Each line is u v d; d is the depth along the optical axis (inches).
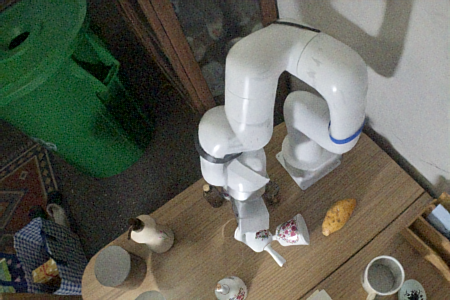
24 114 48.98
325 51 18.11
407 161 34.39
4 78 46.26
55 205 70.13
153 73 87.91
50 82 47.35
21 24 52.03
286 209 33.81
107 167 70.32
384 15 24.22
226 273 31.67
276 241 32.40
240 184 24.94
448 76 22.30
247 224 25.17
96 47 52.91
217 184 24.67
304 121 26.06
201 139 21.85
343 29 30.04
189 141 75.31
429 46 22.19
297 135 28.81
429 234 28.43
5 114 48.28
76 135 58.54
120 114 64.29
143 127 73.12
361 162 34.83
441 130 26.53
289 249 31.80
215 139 21.13
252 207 25.85
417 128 29.42
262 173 25.04
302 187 34.42
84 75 51.68
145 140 74.70
